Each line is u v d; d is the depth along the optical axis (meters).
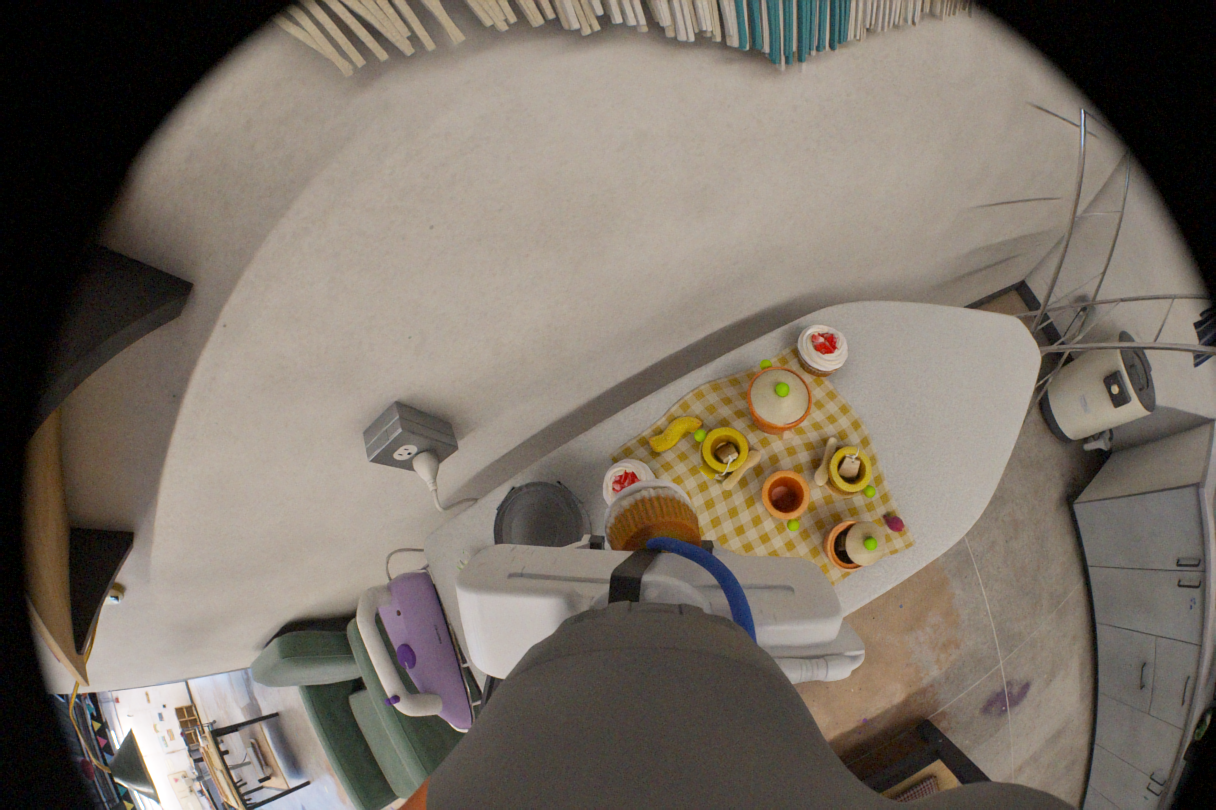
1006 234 0.493
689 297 0.492
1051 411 0.894
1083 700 0.762
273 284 0.168
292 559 0.568
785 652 0.148
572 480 0.505
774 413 0.371
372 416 0.398
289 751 2.035
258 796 2.512
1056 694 0.846
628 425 0.492
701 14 0.085
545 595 0.149
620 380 0.644
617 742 0.051
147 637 0.317
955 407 0.385
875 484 0.412
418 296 0.285
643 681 0.068
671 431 0.462
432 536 0.559
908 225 0.437
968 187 0.320
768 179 0.303
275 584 0.603
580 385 0.599
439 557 0.553
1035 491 0.983
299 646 0.804
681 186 0.290
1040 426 0.976
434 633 0.525
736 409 0.459
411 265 0.248
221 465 0.268
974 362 0.375
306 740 1.926
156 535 0.227
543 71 0.128
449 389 0.442
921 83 0.126
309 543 0.562
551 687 0.070
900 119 0.198
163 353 0.113
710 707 0.062
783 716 0.065
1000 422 0.363
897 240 0.482
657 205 0.307
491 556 0.197
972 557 1.064
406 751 0.898
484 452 0.649
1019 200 0.332
